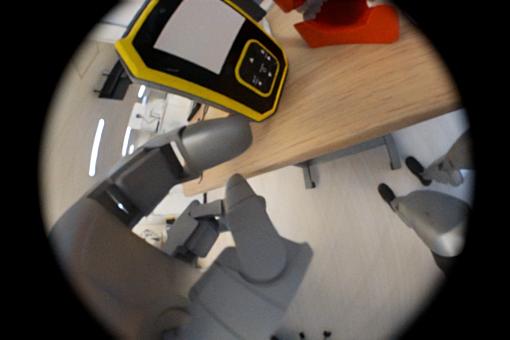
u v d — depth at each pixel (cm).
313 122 7.5
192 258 7.8
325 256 74.6
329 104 6.6
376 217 54.6
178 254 6.6
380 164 55.7
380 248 48.8
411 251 34.0
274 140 9.9
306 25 5.0
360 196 64.0
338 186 75.6
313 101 7.4
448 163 13.0
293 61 8.6
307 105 7.8
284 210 106.7
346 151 65.7
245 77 6.6
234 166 13.8
